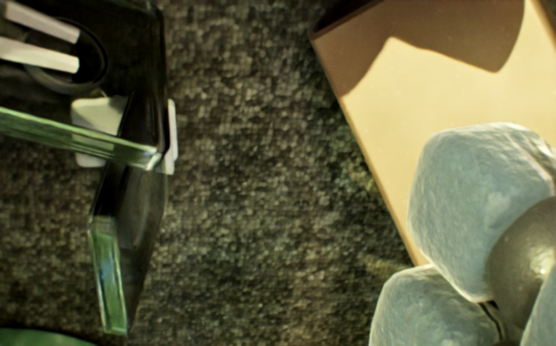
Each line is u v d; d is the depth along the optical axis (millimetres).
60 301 394
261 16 306
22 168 341
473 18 273
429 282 132
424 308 129
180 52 313
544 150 122
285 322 418
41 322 403
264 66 320
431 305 129
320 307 412
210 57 315
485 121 273
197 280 393
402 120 281
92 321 405
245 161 349
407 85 280
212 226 371
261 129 339
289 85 326
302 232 378
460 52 275
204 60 316
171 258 382
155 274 388
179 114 331
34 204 354
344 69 286
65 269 381
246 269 391
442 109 277
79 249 373
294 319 417
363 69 284
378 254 392
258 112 333
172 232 371
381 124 283
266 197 363
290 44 314
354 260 393
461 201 119
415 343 129
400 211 282
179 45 311
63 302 395
